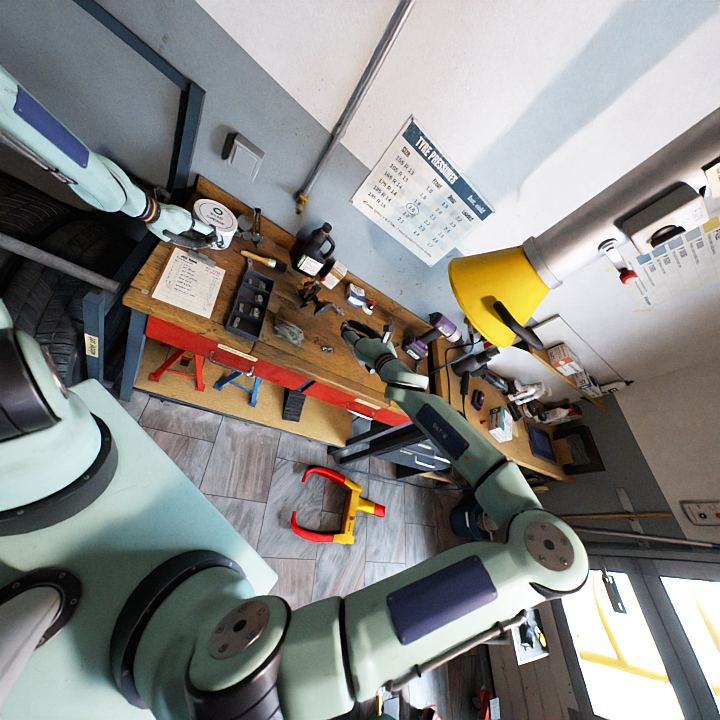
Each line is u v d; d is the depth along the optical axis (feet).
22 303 2.713
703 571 4.945
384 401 4.045
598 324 5.103
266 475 5.383
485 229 3.741
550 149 3.014
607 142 2.965
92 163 1.873
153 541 1.589
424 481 7.864
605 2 2.290
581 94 2.685
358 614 1.171
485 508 1.542
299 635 1.131
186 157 3.081
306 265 3.902
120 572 1.477
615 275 4.250
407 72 2.591
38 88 2.852
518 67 2.553
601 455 6.595
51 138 1.641
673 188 1.794
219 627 1.182
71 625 1.338
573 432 6.603
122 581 1.470
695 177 1.742
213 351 3.247
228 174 3.327
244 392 5.023
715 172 1.699
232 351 3.232
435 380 4.955
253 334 3.170
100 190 1.994
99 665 1.344
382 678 1.099
